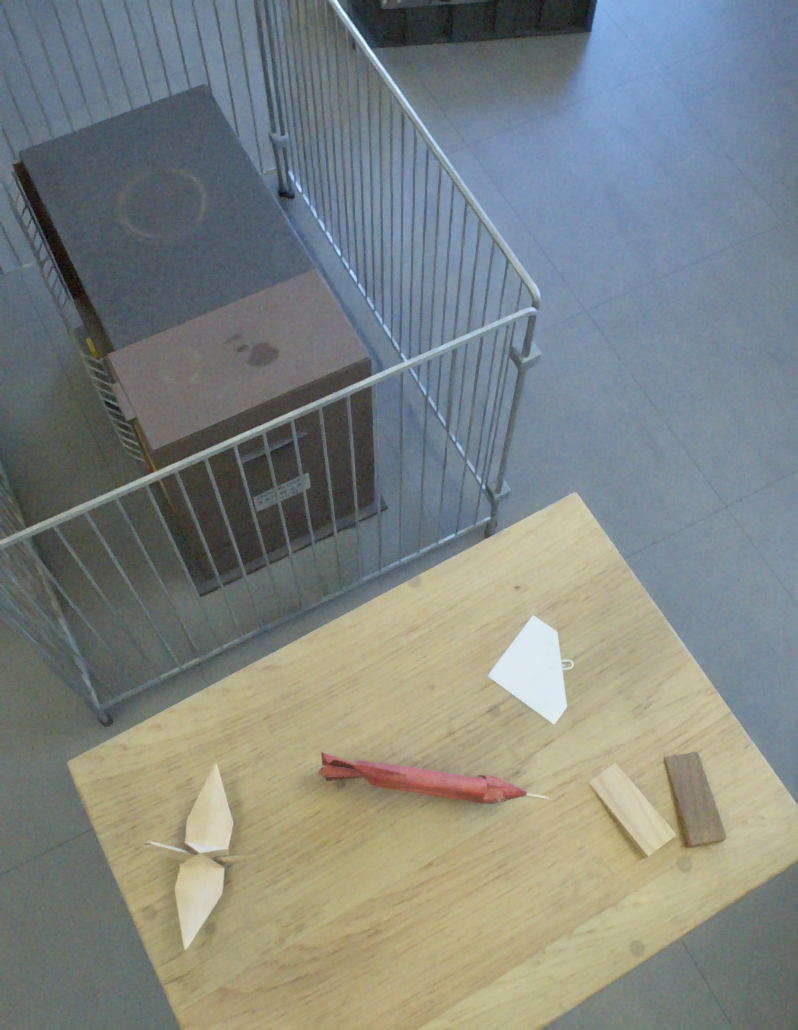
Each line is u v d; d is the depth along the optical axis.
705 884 0.943
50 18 2.315
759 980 1.516
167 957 0.916
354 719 1.004
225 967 0.913
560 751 0.992
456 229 2.080
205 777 0.981
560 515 1.095
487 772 0.984
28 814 1.606
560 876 0.945
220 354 1.409
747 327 1.988
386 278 2.029
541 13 2.256
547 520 1.092
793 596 1.763
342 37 2.297
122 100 2.216
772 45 2.297
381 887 0.941
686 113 2.212
